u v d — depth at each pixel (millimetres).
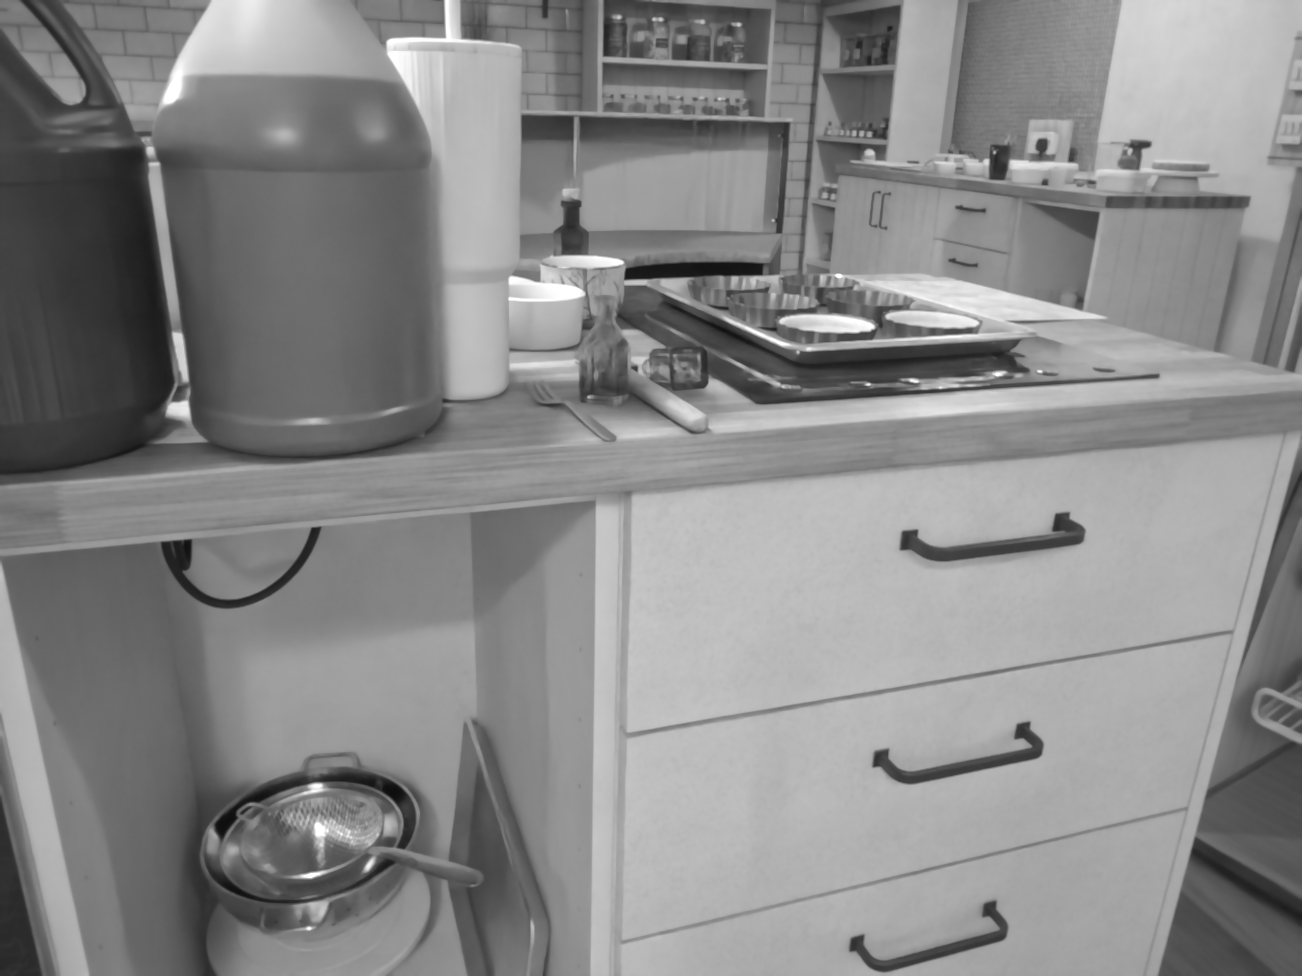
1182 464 853
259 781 1324
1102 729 935
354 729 1343
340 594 1273
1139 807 992
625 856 801
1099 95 4069
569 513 787
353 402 596
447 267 685
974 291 1272
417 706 1362
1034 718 900
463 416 698
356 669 1315
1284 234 3289
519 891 1034
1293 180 3307
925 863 919
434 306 645
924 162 4935
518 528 992
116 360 564
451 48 636
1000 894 968
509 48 657
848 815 866
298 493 604
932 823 903
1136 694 934
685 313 1060
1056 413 771
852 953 928
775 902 873
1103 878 1012
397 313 600
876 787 865
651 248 2805
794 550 753
